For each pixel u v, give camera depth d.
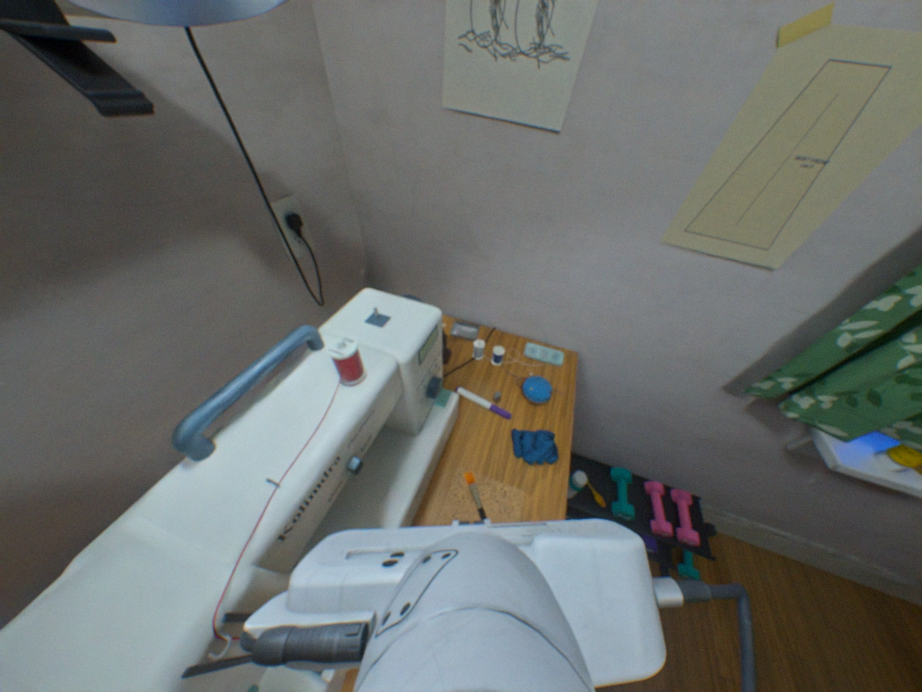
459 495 0.465
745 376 0.649
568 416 0.595
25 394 0.300
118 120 0.308
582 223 0.549
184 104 0.354
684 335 0.633
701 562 1.039
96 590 0.161
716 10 0.342
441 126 0.520
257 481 0.211
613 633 0.124
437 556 0.105
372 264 0.804
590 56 0.401
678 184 0.462
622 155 0.461
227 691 0.182
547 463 0.518
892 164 0.375
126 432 0.390
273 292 0.546
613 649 0.122
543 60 0.417
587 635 0.123
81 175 0.295
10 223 0.264
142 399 0.397
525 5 0.389
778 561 1.059
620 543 0.136
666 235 0.514
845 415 0.526
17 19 0.139
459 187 0.582
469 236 0.647
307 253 0.590
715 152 0.422
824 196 0.414
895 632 0.938
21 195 0.266
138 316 0.369
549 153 0.493
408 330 0.343
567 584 0.130
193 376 0.452
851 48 0.328
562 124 0.456
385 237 0.727
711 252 0.506
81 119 0.285
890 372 0.456
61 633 0.149
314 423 0.247
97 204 0.310
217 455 0.222
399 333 0.338
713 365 0.658
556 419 0.587
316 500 0.232
